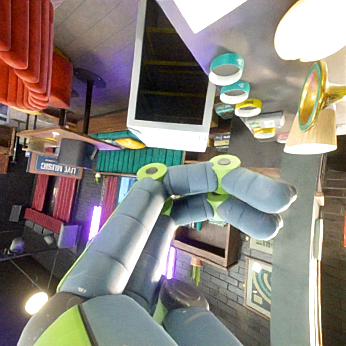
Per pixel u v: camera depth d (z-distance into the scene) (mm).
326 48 292
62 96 1956
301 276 801
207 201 94
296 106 543
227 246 1946
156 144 1417
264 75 428
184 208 95
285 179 862
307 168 823
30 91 1160
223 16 313
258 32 333
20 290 4189
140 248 67
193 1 282
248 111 581
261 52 370
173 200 100
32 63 1058
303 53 304
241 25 324
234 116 1168
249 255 2119
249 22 319
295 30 283
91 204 4265
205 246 2422
